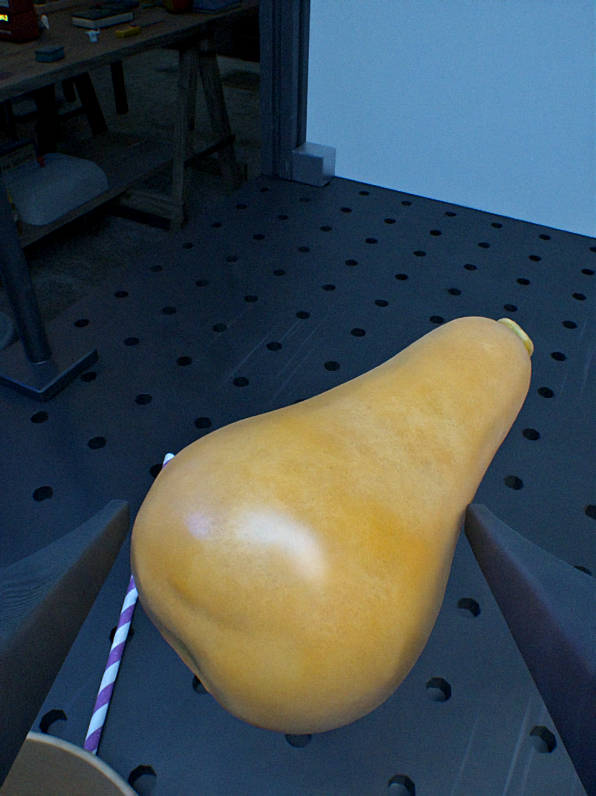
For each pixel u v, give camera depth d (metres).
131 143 2.453
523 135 0.649
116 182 2.183
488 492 0.411
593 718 0.077
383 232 0.670
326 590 0.112
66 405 0.461
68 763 0.240
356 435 0.132
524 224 0.694
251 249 0.636
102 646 0.327
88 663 0.320
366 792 0.280
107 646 0.327
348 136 0.737
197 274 0.599
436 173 0.714
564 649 0.086
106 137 2.495
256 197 0.725
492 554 0.120
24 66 1.481
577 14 0.567
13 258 0.422
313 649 0.112
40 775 0.252
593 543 0.383
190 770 0.285
